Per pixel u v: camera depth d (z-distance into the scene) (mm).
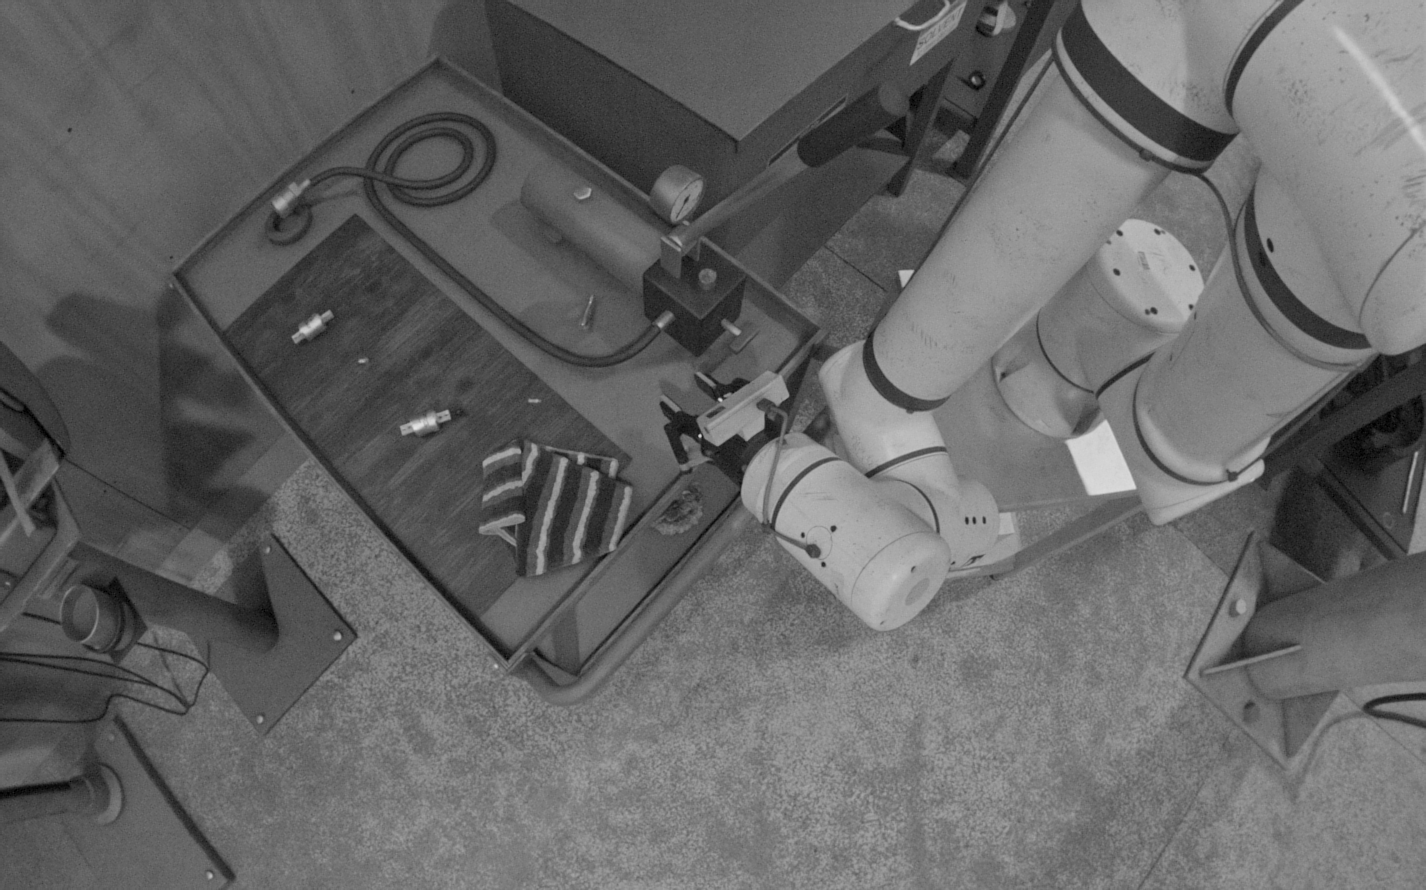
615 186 1113
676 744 1511
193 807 1371
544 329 1018
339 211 1086
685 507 1461
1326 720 1520
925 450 735
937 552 609
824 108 1151
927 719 1544
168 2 736
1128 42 335
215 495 1486
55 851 1281
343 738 1474
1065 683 1576
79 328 934
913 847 1437
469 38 1260
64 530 753
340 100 1123
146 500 1294
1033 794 1479
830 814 1463
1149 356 759
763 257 1760
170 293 1071
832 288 1941
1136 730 1532
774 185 680
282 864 1348
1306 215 274
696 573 842
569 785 1469
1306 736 1406
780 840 1440
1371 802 1431
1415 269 214
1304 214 276
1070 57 379
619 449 955
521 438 955
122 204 882
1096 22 351
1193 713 1544
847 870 1417
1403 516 1553
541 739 1503
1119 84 354
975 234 524
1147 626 1628
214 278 1036
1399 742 1491
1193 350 513
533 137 1149
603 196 1000
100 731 1408
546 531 878
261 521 1646
